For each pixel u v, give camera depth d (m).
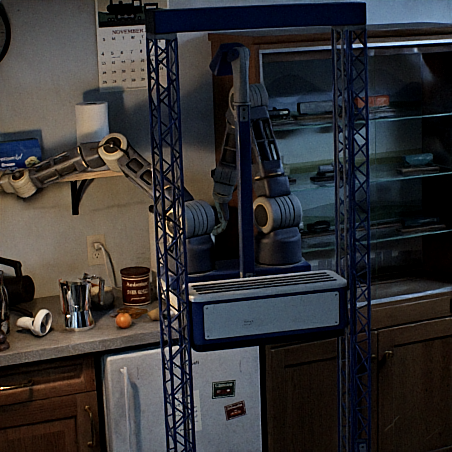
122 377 3.886
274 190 3.593
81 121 4.083
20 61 4.154
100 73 4.275
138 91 4.353
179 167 3.149
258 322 3.276
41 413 3.826
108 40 4.264
